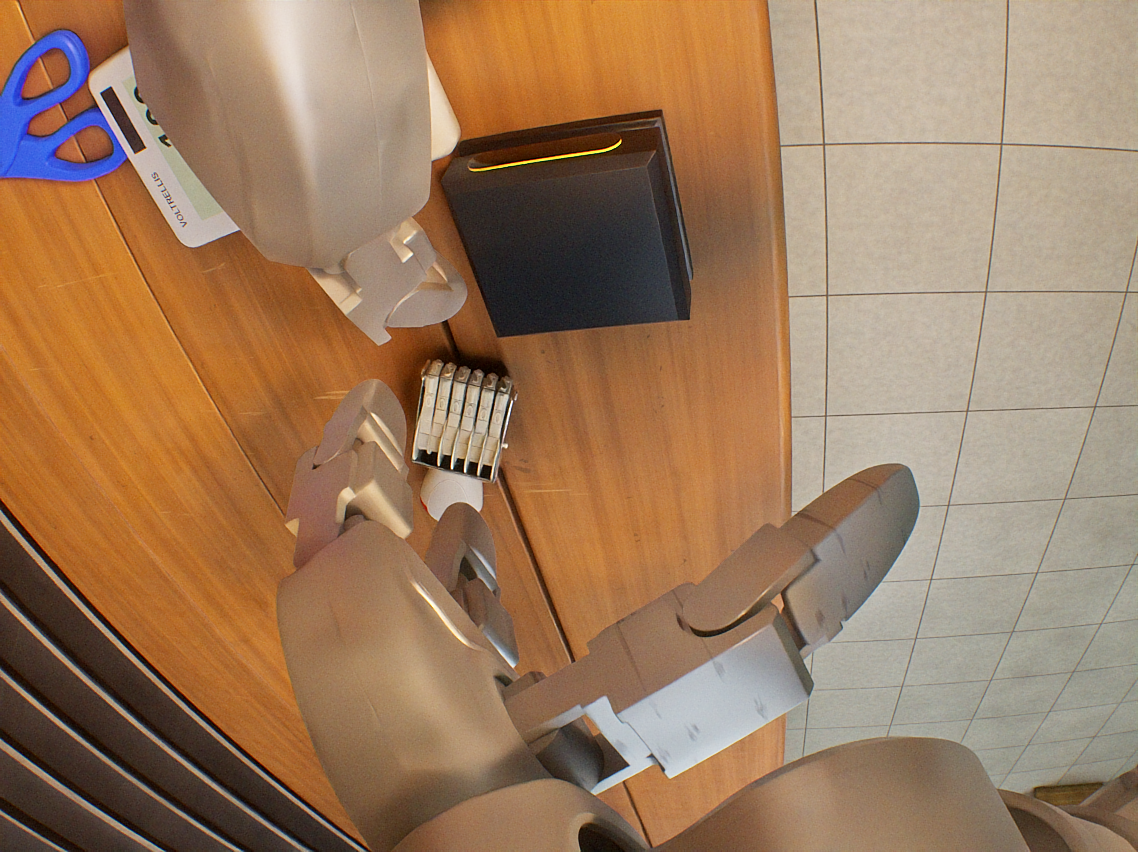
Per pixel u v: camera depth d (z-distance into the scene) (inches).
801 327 59.33
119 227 14.41
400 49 5.06
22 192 13.78
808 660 92.85
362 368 16.40
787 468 17.08
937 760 4.11
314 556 7.14
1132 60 39.85
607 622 22.08
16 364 17.69
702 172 12.47
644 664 6.13
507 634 9.81
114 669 33.17
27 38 11.22
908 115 46.26
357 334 15.76
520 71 11.57
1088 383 58.77
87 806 29.30
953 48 42.47
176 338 16.42
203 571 23.40
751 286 13.89
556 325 13.07
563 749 6.20
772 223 12.98
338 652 6.12
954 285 54.64
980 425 63.68
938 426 64.41
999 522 71.93
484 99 11.96
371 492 8.23
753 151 12.08
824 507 6.58
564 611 21.94
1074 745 107.34
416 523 19.94
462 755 5.48
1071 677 91.95
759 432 16.34
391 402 10.33
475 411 15.44
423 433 15.83
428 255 8.17
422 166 6.15
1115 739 105.72
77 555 24.41
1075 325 55.12
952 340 58.09
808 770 4.13
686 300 12.66
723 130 11.90
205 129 5.40
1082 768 114.21
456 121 12.15
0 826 24.15
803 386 63.33
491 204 11.60
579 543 19.65
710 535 18.85
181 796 36.50
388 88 5.17
